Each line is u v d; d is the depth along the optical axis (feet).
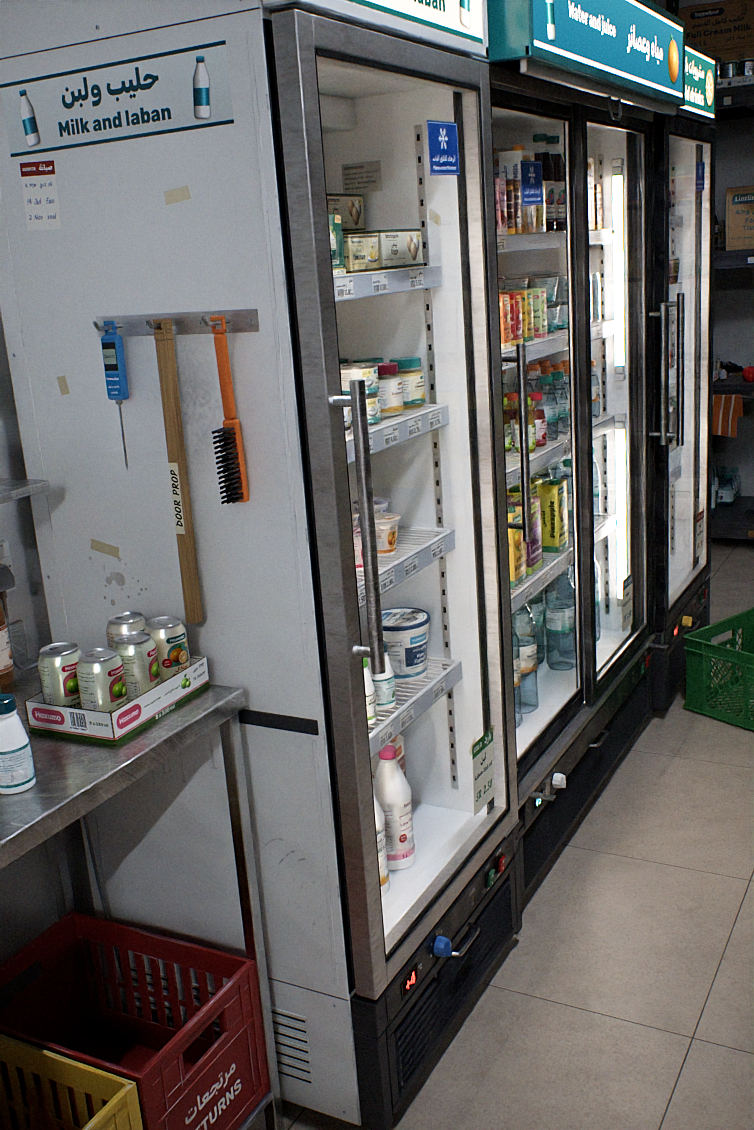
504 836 7.686
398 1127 6.534
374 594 5.413
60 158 5.522
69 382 5.888
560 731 9.218
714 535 17.749
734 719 11.465
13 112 5.578
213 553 5.747
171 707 5.515
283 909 6.200
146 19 5.086
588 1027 7.248
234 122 5.019
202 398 5.514
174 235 5.332
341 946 6.072
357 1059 6.247
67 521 6.168
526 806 8.185
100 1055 6.670
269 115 4.931
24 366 5.999
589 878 8.932
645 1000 7.465
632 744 11.223
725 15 16.753
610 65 7.937
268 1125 6.430
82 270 5.647
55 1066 5.499
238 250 5.189
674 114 9.763
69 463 6.044
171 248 5.360
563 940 8.166
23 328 5.936
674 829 9.572
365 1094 6.292
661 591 11.287
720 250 17.035
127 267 5.511
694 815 9.778
